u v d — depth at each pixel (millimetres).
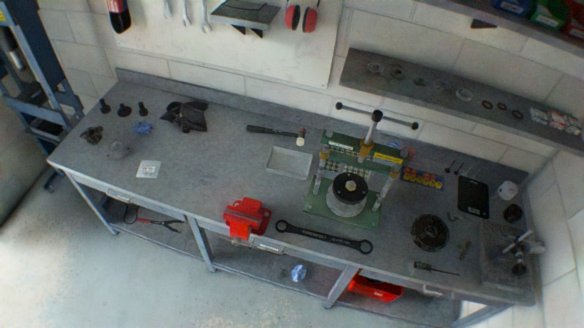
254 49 1435
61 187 2369
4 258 1935
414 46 1213
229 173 1476
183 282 2003
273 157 1547
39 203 2256
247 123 1685
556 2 812
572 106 1141
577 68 1021
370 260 1250
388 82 1169
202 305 1920
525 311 1232
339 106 1010
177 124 1651
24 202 2245
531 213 1434
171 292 1953
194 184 1425
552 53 1024
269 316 1909
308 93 1555
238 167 1501
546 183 1363
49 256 2001
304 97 1581
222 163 1510
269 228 1315
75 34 1679
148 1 1380
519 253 1177
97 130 1531
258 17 1179
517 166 1480
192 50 1537
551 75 1086
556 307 1046
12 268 1900
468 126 1409
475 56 1156
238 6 1231
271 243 1413
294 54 1397
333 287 1723
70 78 2009
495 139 1409
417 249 1289
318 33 1287
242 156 1544
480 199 1446
